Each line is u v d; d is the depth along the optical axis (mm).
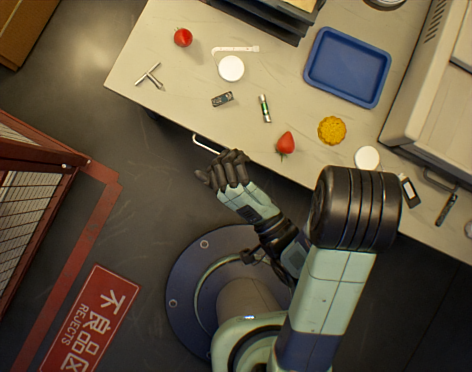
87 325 1767
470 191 1066
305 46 1139
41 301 1790
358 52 1127
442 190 1071
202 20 1160
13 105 1910
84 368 1740
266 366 804
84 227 1827
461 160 956
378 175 642
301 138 1109
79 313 1776
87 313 1775
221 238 1752
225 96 1122
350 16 1145
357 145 1099
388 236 611
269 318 1024
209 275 1651
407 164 1086
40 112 1900
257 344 932
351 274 650
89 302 1781
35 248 1715
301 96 1123
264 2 987
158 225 1816
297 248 835
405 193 1065
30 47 1914
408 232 1061
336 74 1122
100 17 1944
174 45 1155
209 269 1688
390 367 1675
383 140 1054
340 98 1117
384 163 1089
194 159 1846
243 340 997
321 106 1117
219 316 1415
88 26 1941
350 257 641
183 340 1700
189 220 1813
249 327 1005
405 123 948
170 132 1865
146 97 1140
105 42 1928
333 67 1125
